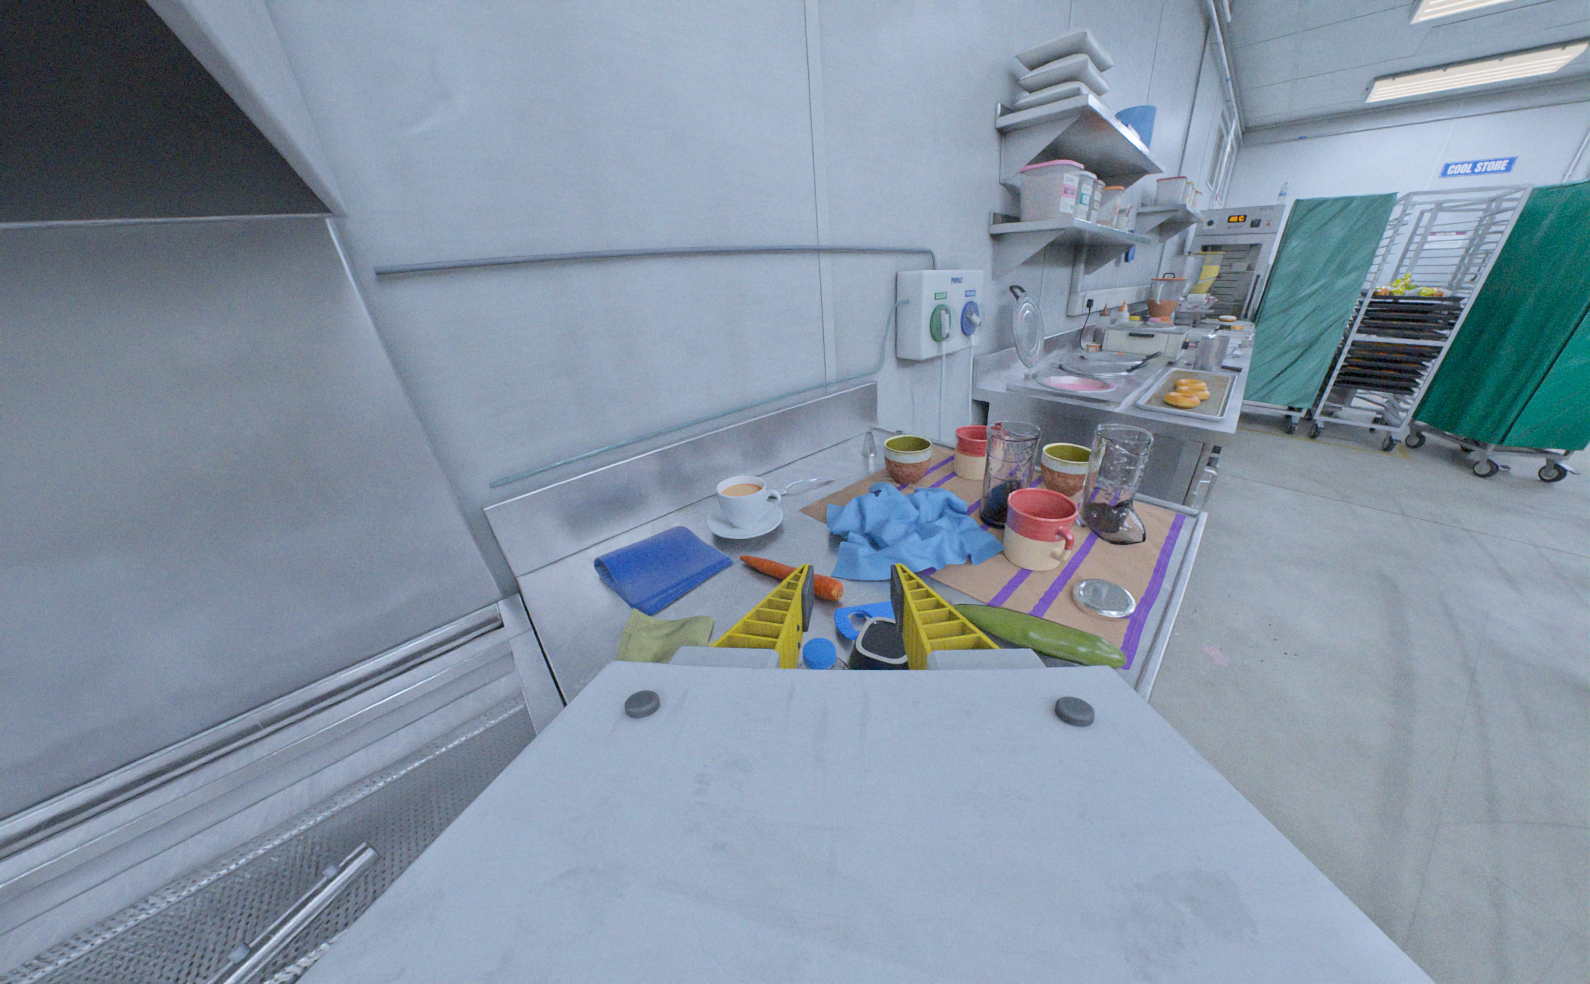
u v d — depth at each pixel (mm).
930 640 112
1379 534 1900
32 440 263
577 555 640
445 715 491
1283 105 3851
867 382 1023
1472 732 1027
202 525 341
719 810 51
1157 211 2182
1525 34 2405
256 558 373
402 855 353
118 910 302
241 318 324
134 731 337
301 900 279
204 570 348
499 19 409
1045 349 1744
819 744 63
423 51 379
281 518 379
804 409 892
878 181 865
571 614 518
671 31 524
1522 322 2110
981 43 950
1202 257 2393
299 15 318
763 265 745
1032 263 1475
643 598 529
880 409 1104
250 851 346
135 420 297
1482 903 724
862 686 78
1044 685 74
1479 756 970
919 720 68
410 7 362
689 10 529
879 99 798
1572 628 1280
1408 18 2300
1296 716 1149
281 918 269
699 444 746
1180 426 1002
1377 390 2729
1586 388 1964
